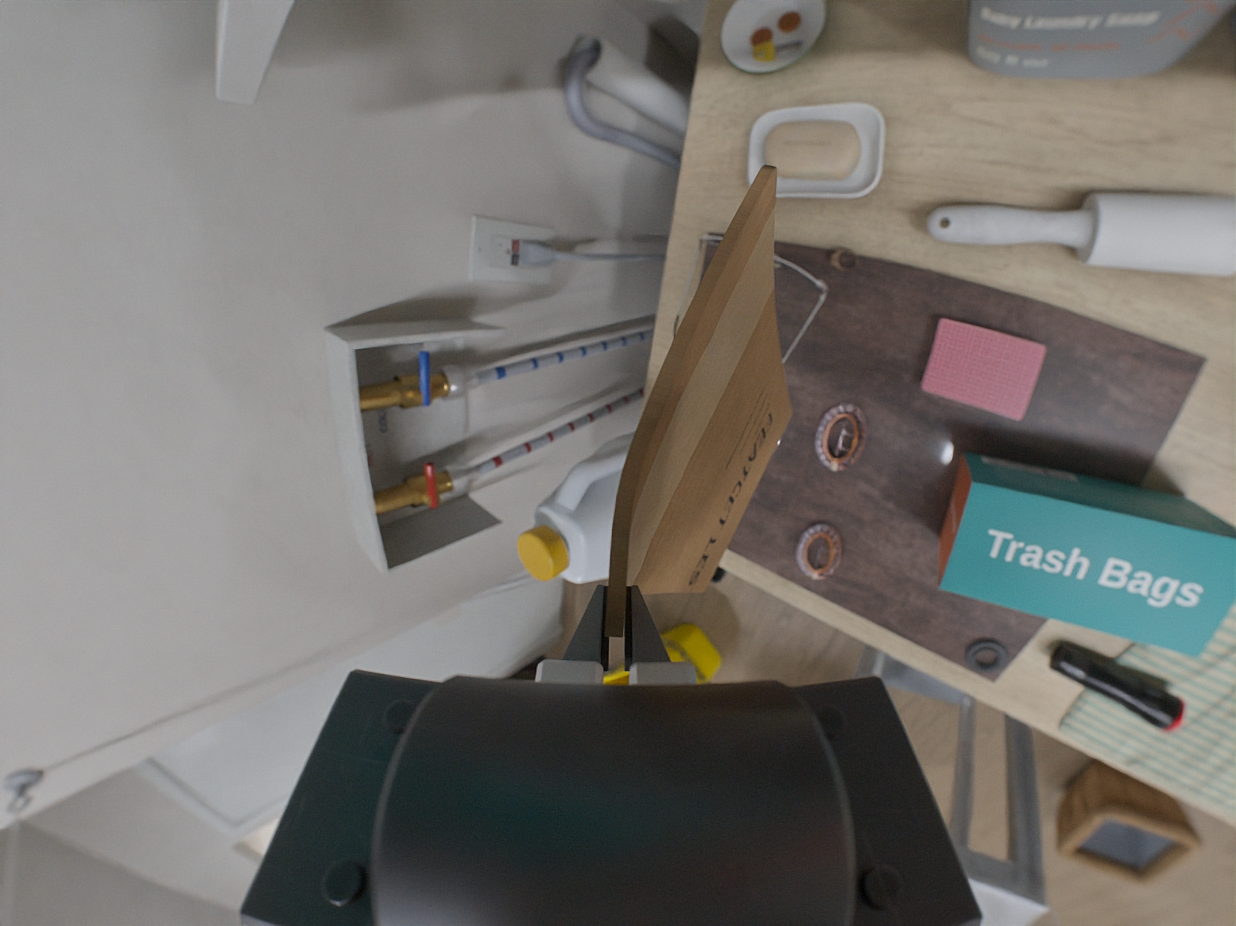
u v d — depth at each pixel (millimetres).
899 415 332
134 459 211
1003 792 1016
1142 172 157
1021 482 227
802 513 419
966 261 261
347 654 438
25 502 153
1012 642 297
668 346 473
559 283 495
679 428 130
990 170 225
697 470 171
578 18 329
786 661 1543
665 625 1938
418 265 349
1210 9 80
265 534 319
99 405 182
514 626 2161
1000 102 201
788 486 422
